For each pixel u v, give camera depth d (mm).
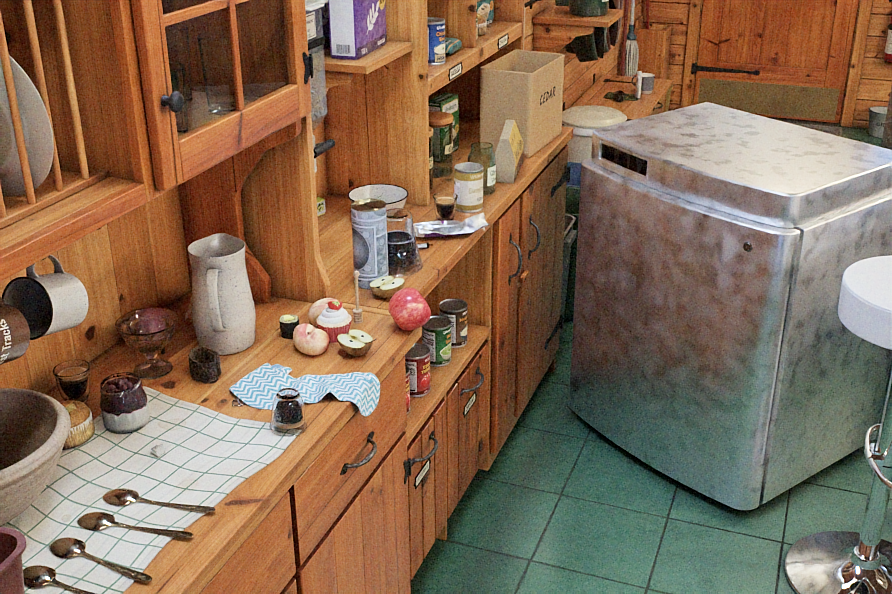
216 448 1673
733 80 6650
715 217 2668
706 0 6513
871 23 6229
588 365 3252
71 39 1469
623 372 3102
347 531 1916
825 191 2604
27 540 1465
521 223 2943
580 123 4450
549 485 3093
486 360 2872
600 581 2709
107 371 1905
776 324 2665
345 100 2640
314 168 2057
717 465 2913
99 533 1478
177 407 1787
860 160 2774
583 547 2833
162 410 1779
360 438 1909
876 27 6228
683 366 2895
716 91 6714
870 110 6265
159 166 1520
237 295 1920
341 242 2462
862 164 2743
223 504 1540
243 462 1636
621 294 3023
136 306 2047
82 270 1879
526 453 3246
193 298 1932
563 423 3402
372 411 1865
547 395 3564
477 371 2791
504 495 3049
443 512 2703
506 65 3176
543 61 3198
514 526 2918
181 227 2153
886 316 2249
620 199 2927
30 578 1378
